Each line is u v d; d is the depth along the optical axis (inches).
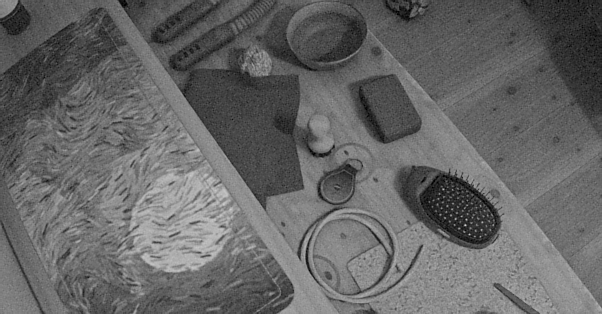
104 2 15.73
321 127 27.87
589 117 63.68
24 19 15.29
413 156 31.01
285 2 33.38
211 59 32.45
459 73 64.77
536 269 29.64
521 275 29.46
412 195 29.57
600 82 64.80
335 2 31.02
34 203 14.20
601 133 63.23
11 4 14.29
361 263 29.59
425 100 31.78
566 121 63.51
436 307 29.10
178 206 14.14
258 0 33.44
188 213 14.10
